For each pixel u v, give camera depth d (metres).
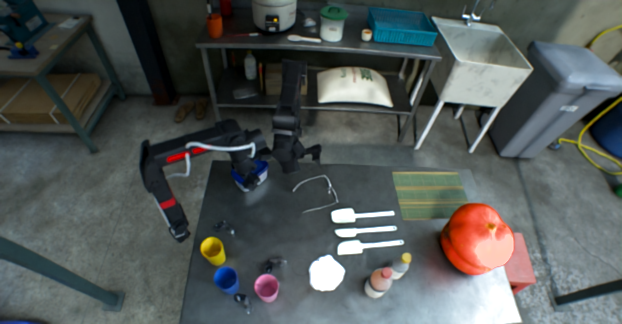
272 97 2.187
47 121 2.067
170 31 2.134
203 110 2.501
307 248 1.089
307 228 1.137
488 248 0.911
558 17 2.009
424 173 1.326
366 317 0.954
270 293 0.980
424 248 1.113
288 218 1.157
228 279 0.997
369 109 2.176
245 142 0.879
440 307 0.981
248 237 1.099
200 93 2.637
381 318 0.953
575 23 2.042
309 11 2.014
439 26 1.996
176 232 0.991
